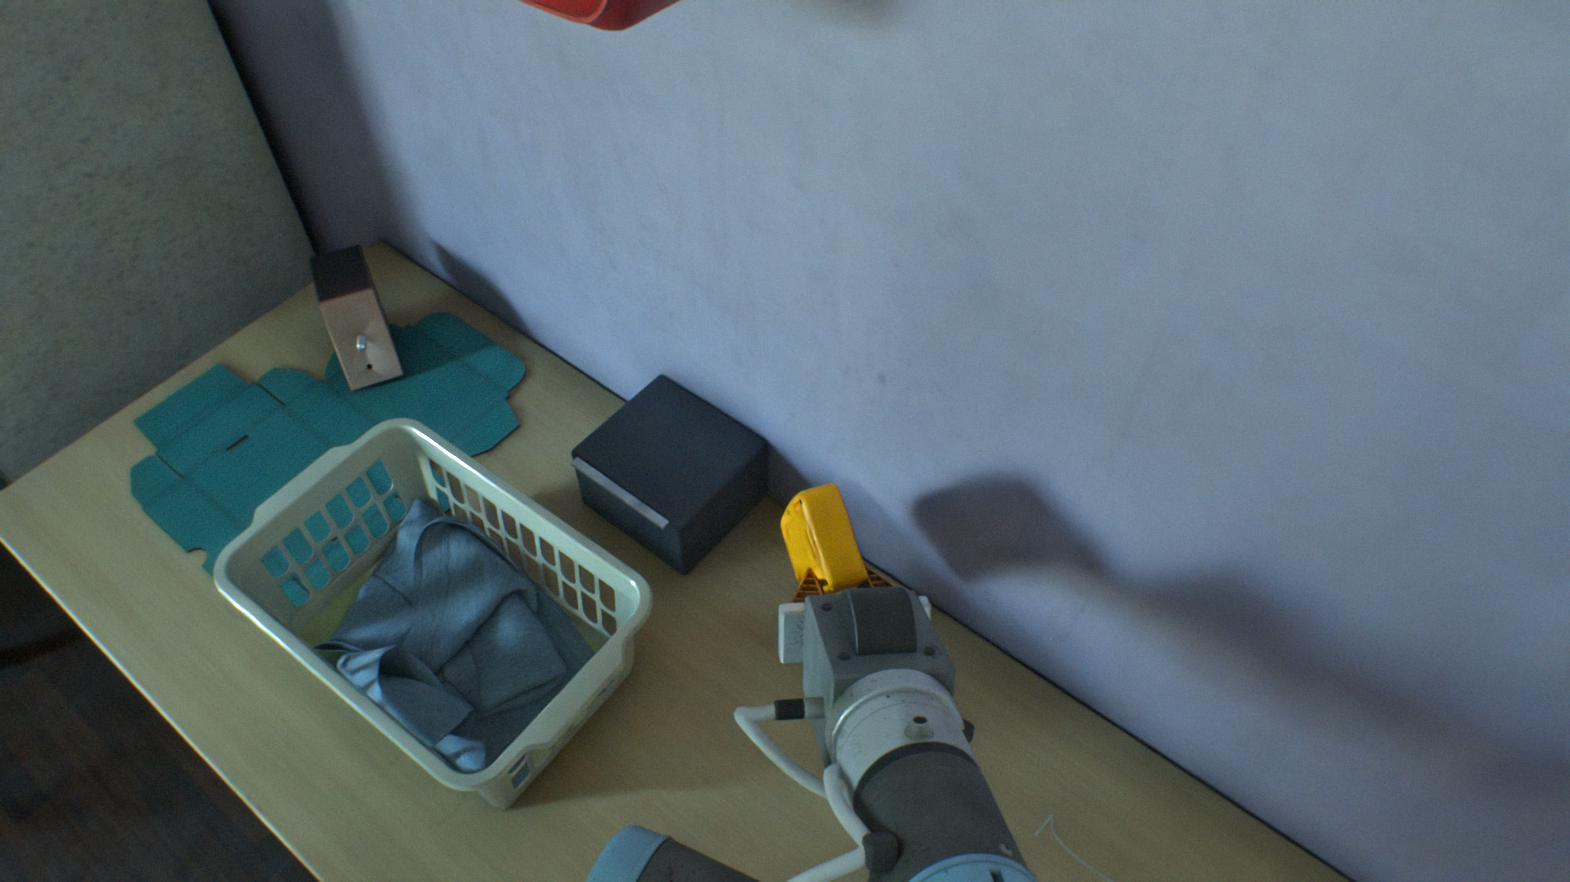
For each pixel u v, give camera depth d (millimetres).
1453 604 545
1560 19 361
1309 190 457
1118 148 505
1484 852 646
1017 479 712
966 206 589
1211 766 776
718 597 886
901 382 726
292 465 963
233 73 1077
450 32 812
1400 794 662
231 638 861
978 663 850
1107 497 665
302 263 1263
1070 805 781
